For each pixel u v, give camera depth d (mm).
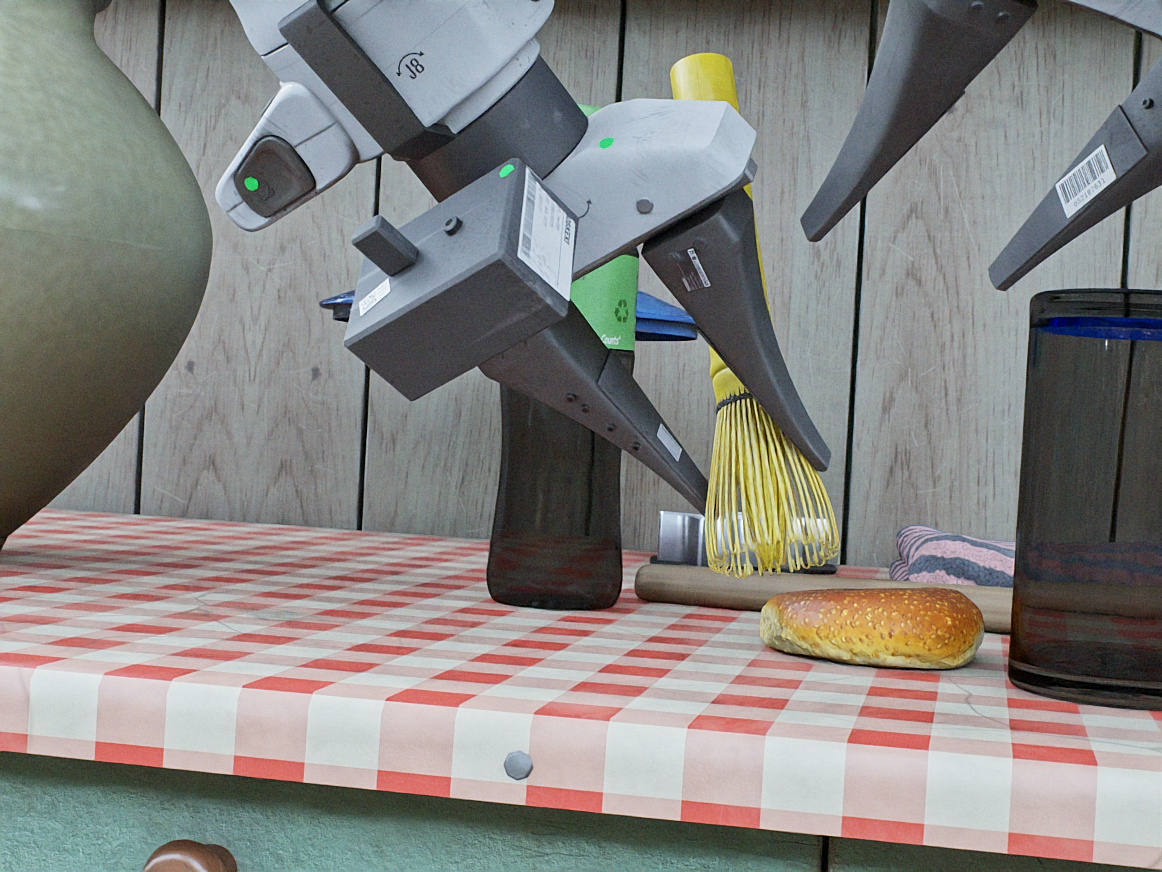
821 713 626
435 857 655
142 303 918
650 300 1087
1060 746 586
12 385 881
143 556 1054
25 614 771
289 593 905
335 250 1356
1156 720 651
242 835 671
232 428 1374
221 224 1375
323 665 674
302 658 688
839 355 1278
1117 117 614
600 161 604
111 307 899
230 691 618
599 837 642
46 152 865
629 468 1310
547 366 662
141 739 622
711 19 1297
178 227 934
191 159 1380
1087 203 620
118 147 904
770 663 745
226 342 1375
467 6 576
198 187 988
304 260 1361
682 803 583
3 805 691
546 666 702
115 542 1135
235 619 792
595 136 610
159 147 941
